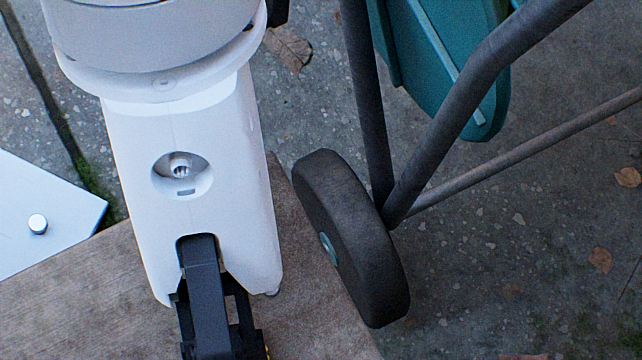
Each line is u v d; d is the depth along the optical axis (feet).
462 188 5.022
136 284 2.391
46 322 2.369
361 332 2.394
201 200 1.871
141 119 1.799
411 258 5.265
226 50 1.830
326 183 4.757
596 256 5.296
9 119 5.291
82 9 1.723
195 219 1.890
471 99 3.516
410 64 4.416
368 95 4.439
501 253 5.287
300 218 2.429
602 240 5.318
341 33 5.429
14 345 2.358
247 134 1.846
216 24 1.765
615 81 5.450
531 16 2.866
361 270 4.717
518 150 5.052
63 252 2.397
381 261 4.719
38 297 2.377
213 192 1.865
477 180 5.030
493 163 5.036
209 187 1.859
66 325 2.370
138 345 2.370
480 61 3.271
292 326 2.390
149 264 1.943
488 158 5.359
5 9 5.379
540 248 5.299
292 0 5.446
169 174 1.890
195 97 1.808
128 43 1.744
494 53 3.169
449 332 5.216
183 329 2.035
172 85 1.801
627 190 5.363
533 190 5.343
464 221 5.304
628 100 5.114
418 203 4.992
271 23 4.485
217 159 1.837
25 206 5.185
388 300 4.789
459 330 5.219
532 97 5.418
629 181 5.361
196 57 1.777
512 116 5.398
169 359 2.368
